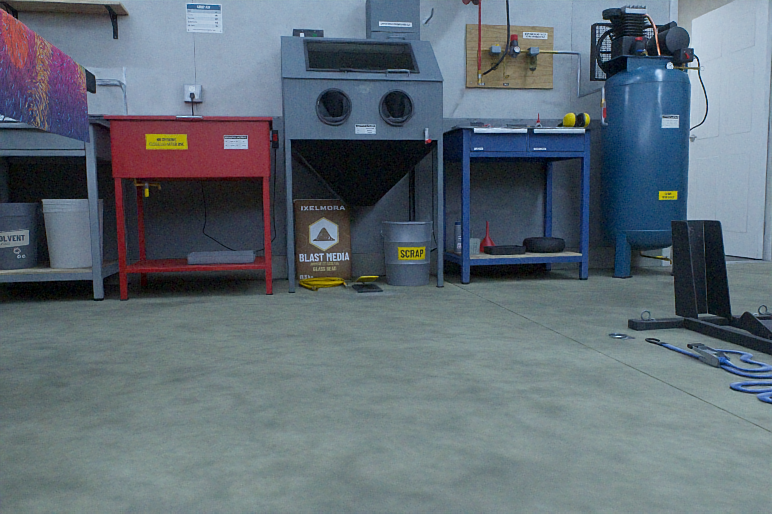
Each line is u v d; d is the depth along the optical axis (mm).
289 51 3386
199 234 3830
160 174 3114
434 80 3349
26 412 1477
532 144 3572
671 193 3651
